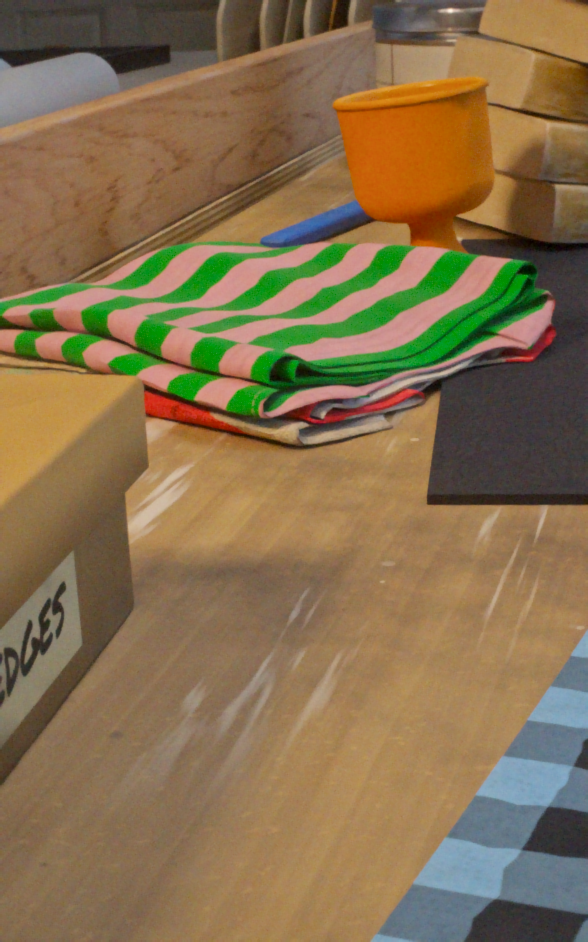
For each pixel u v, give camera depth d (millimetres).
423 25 992
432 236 716
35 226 745
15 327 611
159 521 457
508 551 427
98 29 5564
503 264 612
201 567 424
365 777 319
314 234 822
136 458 382
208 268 647
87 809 310
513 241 801
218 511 463
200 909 277
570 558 421
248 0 1783
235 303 624
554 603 395
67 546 338
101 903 279
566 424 518
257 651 375
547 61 764
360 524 449
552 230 770
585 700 344
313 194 974
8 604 308
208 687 358
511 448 497
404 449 510
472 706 345
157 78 1762
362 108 684
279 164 1116
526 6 826
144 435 387
